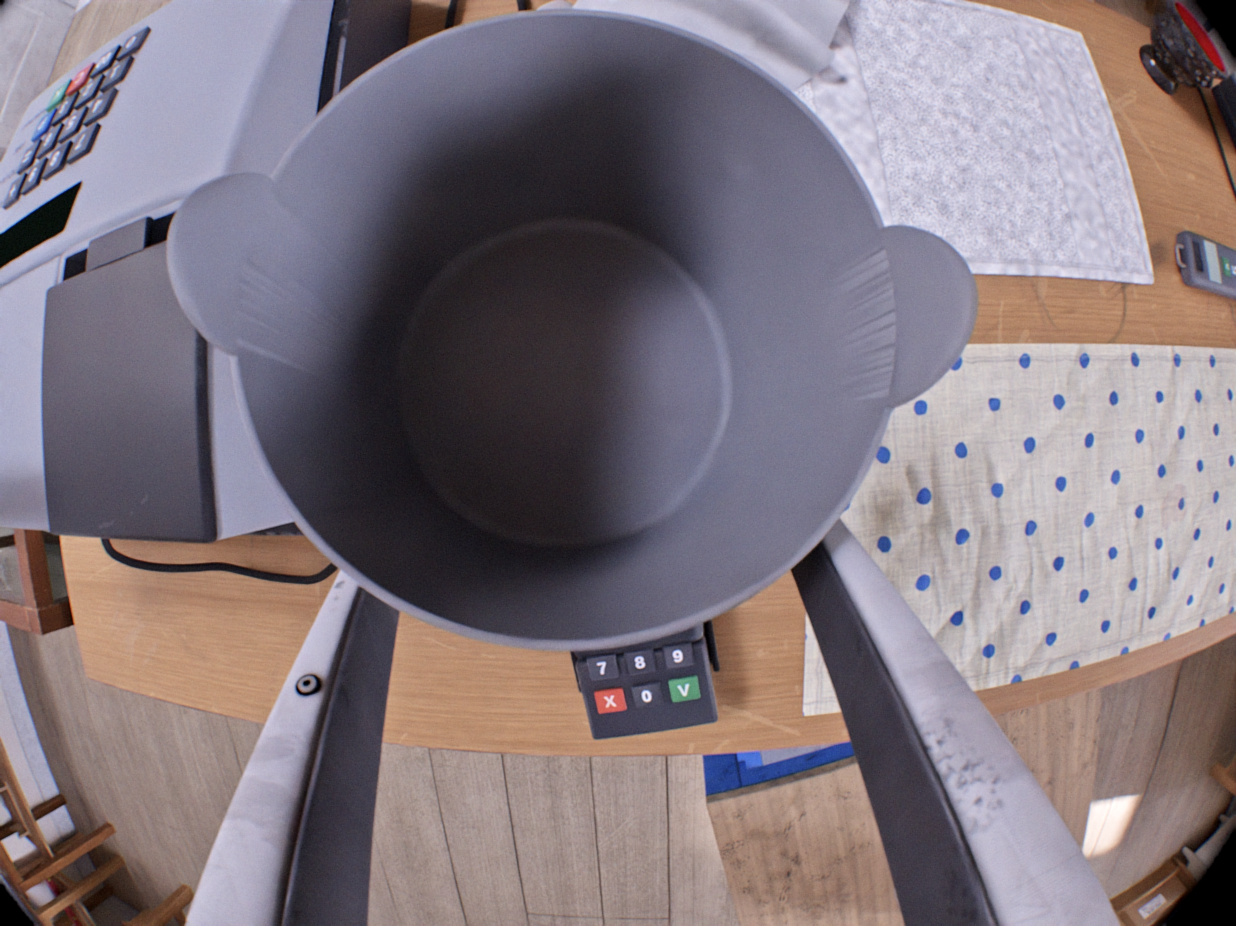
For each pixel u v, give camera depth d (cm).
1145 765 113.5
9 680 153.9
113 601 42.5
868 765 6.6
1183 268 30.9
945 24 33.0
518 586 9.6
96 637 43.1
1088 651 33.4
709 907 129.7
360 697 7.3
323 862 5.2
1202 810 107.1
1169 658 32.4
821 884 48.3
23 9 107.8
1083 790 44.7
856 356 8.5
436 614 6.9
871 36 33.8
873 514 35.2
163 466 20.6
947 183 33.7
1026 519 33.9
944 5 32.9
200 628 41.2
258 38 23.1
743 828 49.1
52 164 24.0
